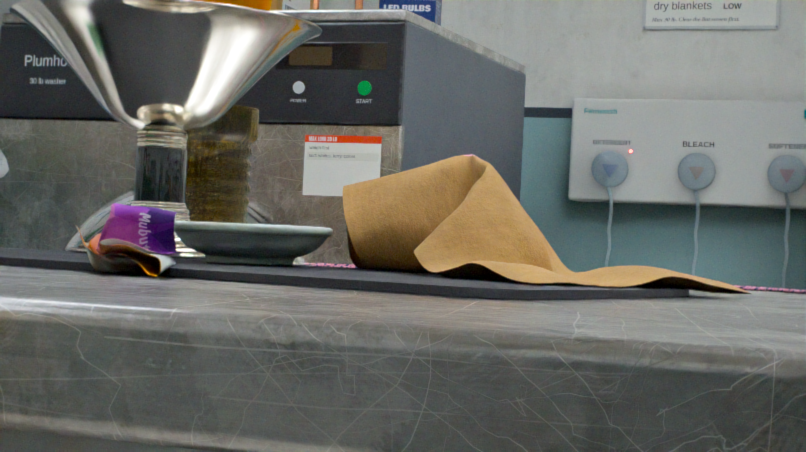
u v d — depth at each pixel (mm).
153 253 705
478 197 808
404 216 849
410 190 854
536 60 3606
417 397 394
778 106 3322
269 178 2743
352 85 2683
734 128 3355
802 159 3301
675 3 3486
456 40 2927
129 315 427
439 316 453
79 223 2883
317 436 404
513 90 3313
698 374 369
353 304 508
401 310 481
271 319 413
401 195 855
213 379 415
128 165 2848
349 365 401
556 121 3584
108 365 427
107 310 431
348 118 2684
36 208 2918
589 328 425
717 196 3364
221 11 927
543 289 645
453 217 799
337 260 2691
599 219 3541
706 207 3453
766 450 362
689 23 3473
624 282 752
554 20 3593
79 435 434
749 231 3417
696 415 368
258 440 411
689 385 369
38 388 435
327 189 2701
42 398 435
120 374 426
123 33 936
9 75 2941
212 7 921
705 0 3462
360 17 2686
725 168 3360
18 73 2934
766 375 363
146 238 719
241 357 413
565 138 3575
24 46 2931
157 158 995
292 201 2725
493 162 3193
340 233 2690
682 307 635
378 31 2668
